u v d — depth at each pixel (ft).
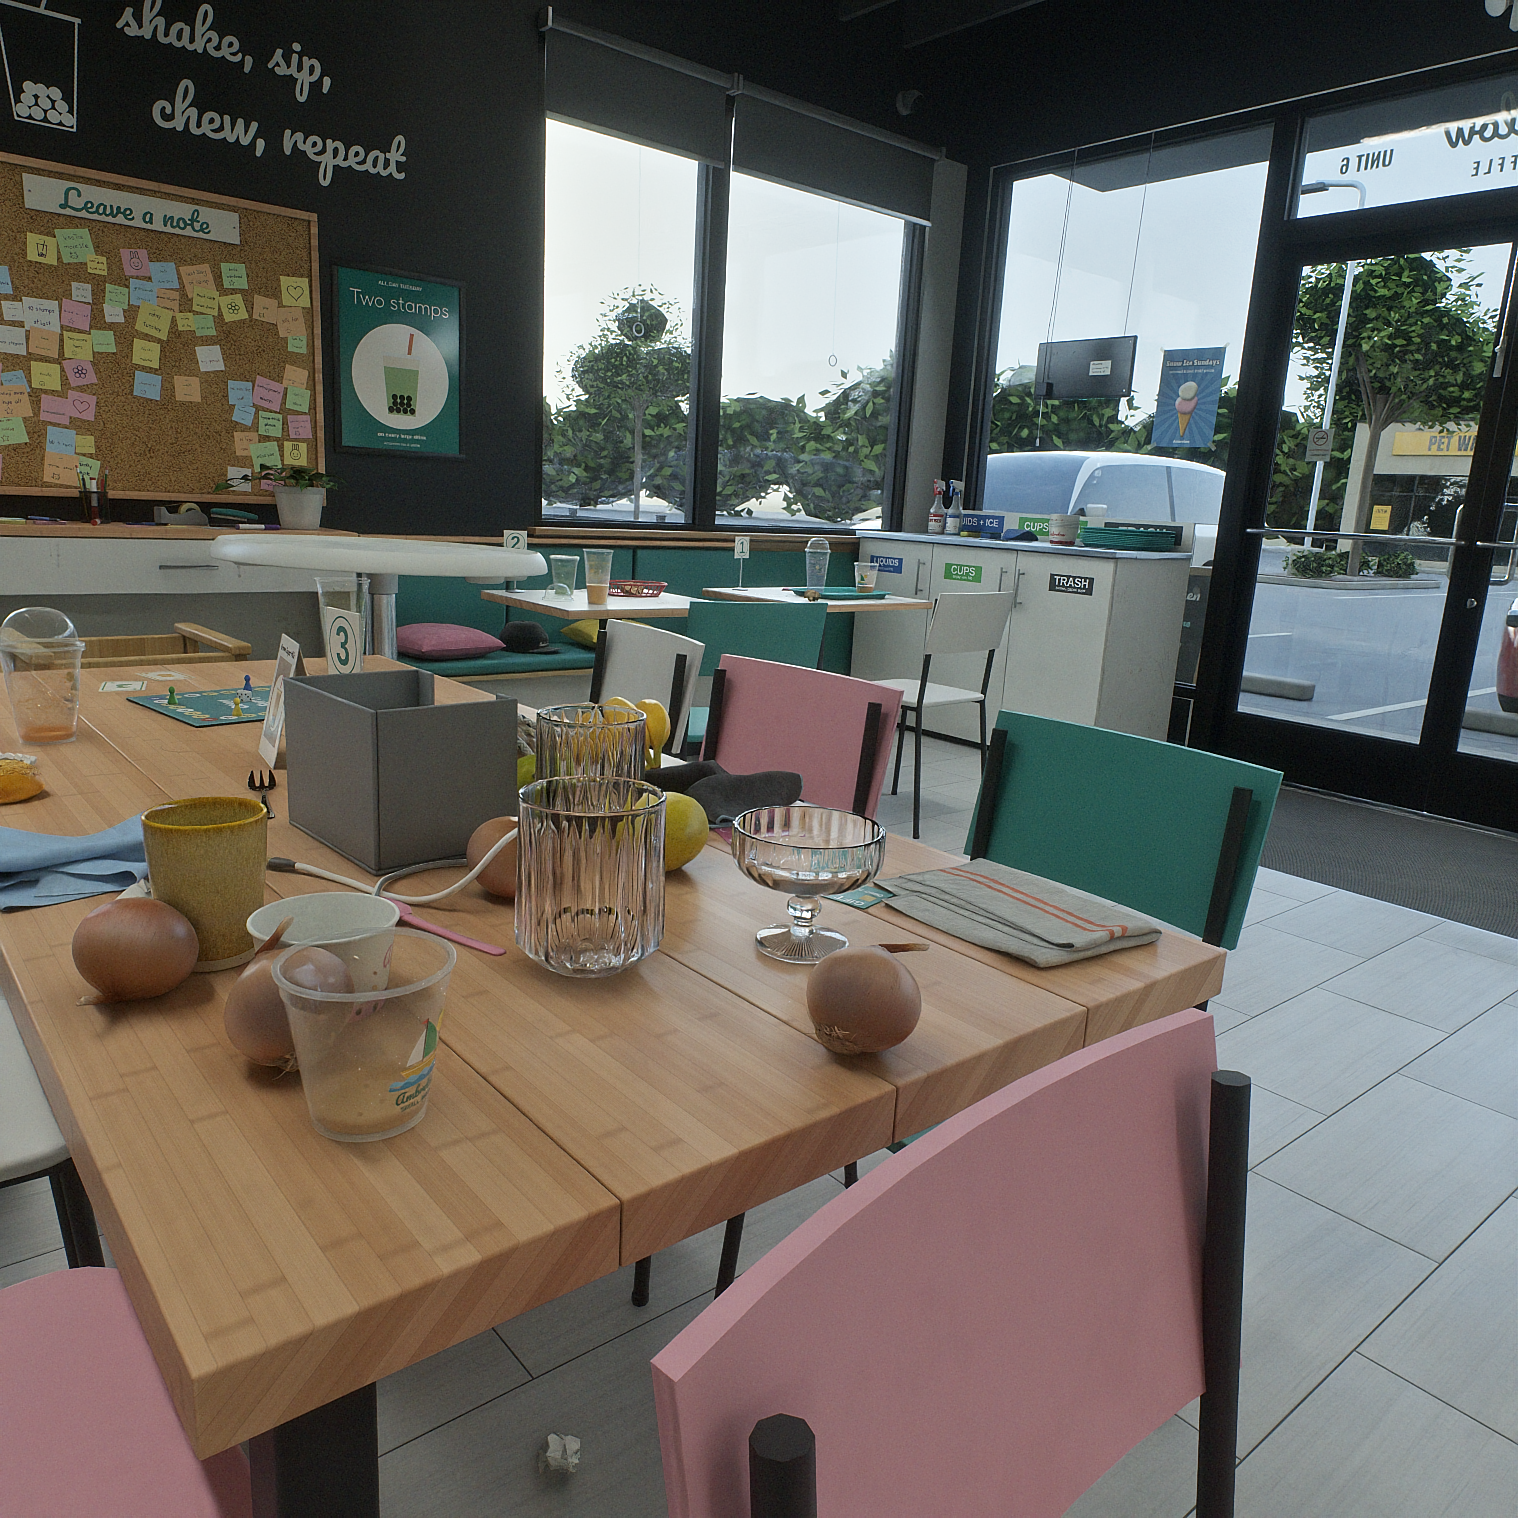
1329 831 13.792
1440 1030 8.427
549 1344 4.866
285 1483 1.784
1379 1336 5.185
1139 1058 1.954
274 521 13.124
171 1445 2.474
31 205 11.046
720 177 16.057
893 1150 3.831
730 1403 1.225
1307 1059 7.847
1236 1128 1.964
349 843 3.436
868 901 3.335
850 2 16.440
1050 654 16.154
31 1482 2.366
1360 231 14.519
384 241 13.268
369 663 7.126
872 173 17.617
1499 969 9.672
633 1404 4.570
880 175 17.727
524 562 9.312
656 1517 4.072
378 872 3.332
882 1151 6.452
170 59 11.576
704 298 16.372
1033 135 17.949
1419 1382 4.917
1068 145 17.496
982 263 18.965
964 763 16.398
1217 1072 2.009
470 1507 4.072
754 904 3.271
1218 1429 2.054
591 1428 4.443
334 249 12.939
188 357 12.187
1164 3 16.105
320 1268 1.676
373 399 13.550
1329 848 13.059
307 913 2.595
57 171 11.119
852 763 5.730
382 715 3.242
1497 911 11.175
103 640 7.817
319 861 3.435
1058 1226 1.803
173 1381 1.563
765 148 16.275
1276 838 13.356
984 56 18.494
